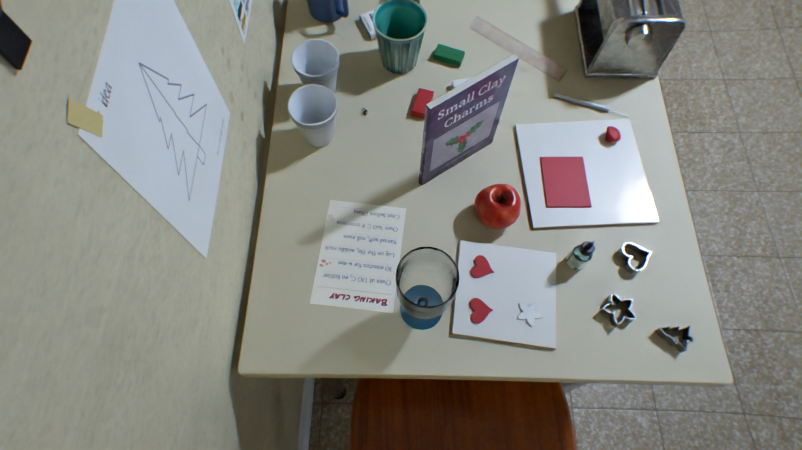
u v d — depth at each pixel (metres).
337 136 0.901
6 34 0.321
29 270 0.344
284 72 0.956
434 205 0.847
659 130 0.913
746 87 1.901
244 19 0.793
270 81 0.957
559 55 0.981
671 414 1.436
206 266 0.650
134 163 0.470
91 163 0.407
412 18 0.920
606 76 0.954
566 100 0.938
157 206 0.515
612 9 0.865
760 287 1.590
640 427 1.420
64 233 0.377
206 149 0.641
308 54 0.897
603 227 0.835
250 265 0.842
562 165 0.870
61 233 0.374
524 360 0.746
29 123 0.342
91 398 0.415
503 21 1.014
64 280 0.378
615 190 0.855
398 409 1.007
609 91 0.947
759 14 2.042
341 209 0.841
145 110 0.489
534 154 0.882
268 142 0.945
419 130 0.908
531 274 0.792
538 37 0.999
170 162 0.542
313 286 0.786
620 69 0.937
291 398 1.208
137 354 0.484
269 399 0.995
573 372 0.740
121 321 0.455
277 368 0.737
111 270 0.438
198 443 0.641
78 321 0.395
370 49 0.982
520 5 1.032
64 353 0.381
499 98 0.777
